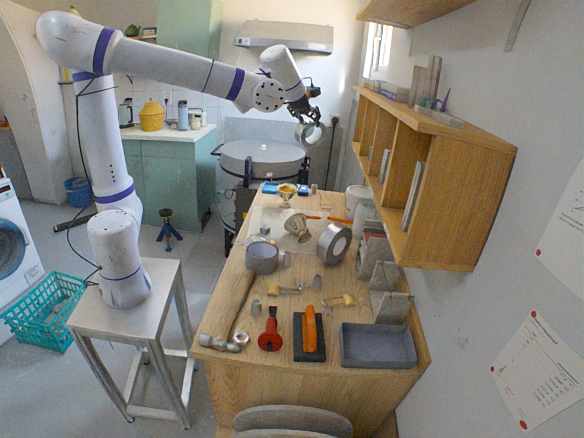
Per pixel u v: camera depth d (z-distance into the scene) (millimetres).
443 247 511
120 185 910
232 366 676
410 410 657
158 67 674
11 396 1137
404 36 1095
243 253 1044
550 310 308
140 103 2624
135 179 2425
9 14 1997
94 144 806
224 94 783
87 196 2853
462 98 623
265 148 2225
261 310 790
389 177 689
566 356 278
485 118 521
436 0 583
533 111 371
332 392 703
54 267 1973
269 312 798
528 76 381
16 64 2111
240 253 1042
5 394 1143
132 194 965
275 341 678
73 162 2970
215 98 2578
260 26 1984
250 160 1904
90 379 1262
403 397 709
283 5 2158
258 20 2066
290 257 990
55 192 2740
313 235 1191
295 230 1128
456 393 480
